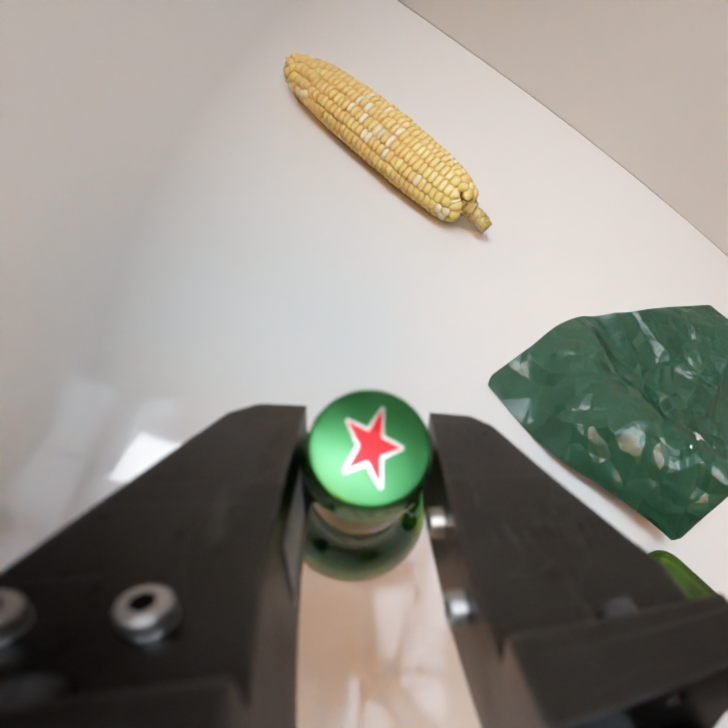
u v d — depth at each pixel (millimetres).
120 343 134
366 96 207
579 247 380
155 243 146
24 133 96
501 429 302
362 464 64
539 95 358
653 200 467
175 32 142
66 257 115
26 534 98
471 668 60
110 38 118
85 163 118
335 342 223
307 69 184
